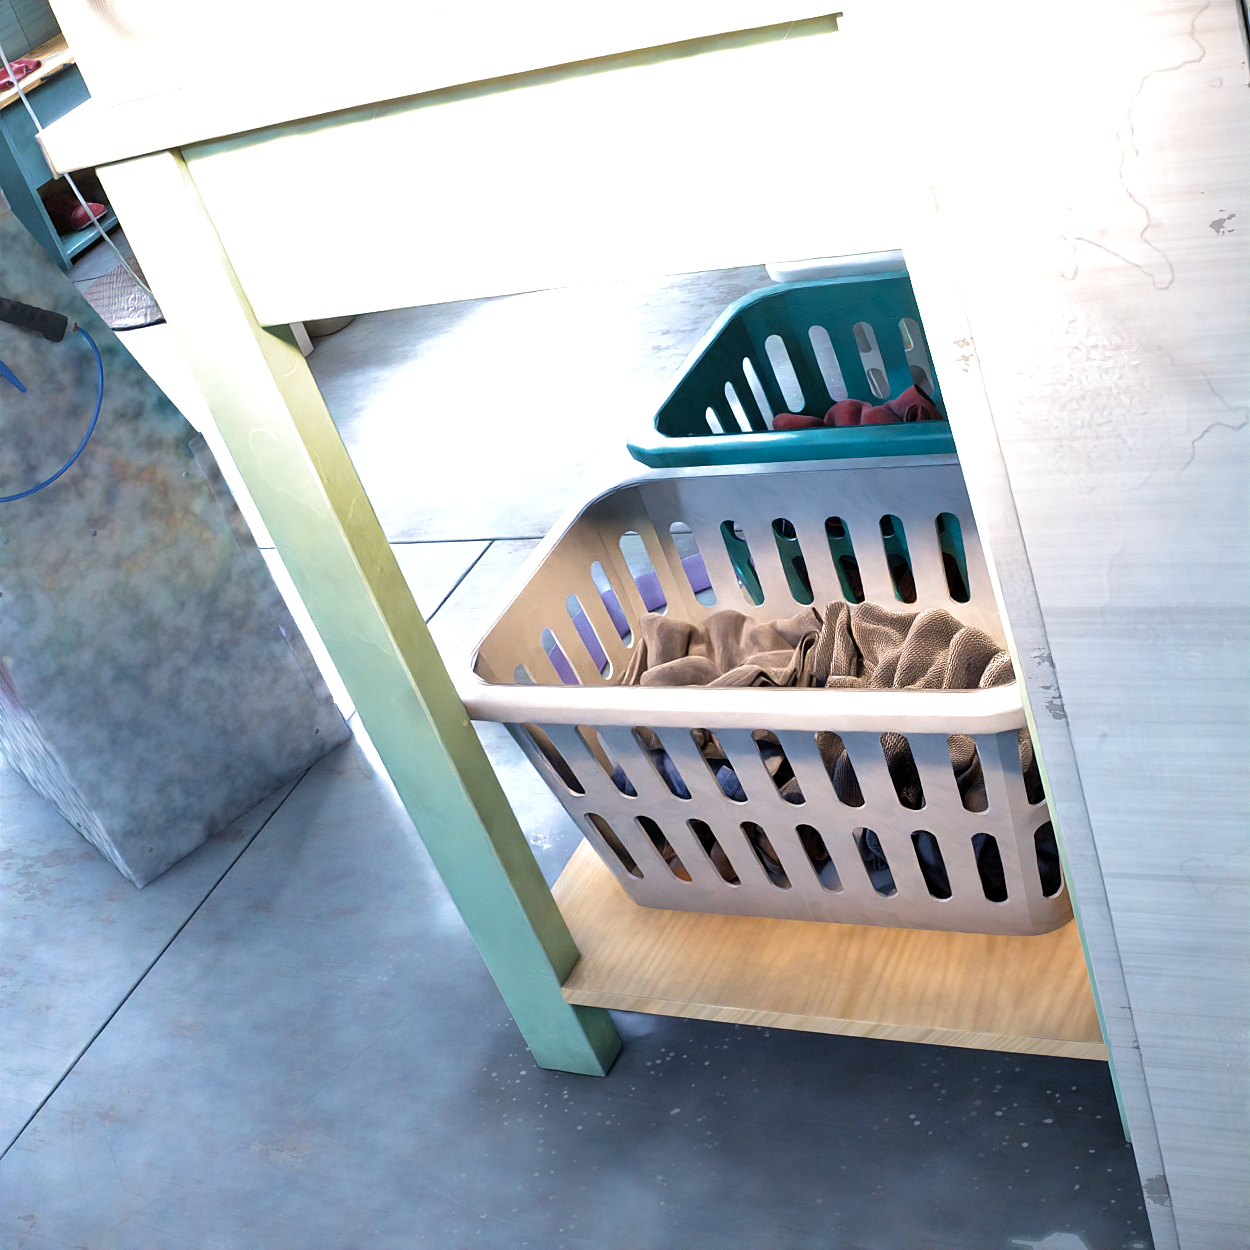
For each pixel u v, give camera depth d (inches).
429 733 53.54
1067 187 28.15
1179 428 29.95
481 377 115.55
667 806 56.11
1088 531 32.02
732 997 56.03
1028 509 32.29
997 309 30.07
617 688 52.75
